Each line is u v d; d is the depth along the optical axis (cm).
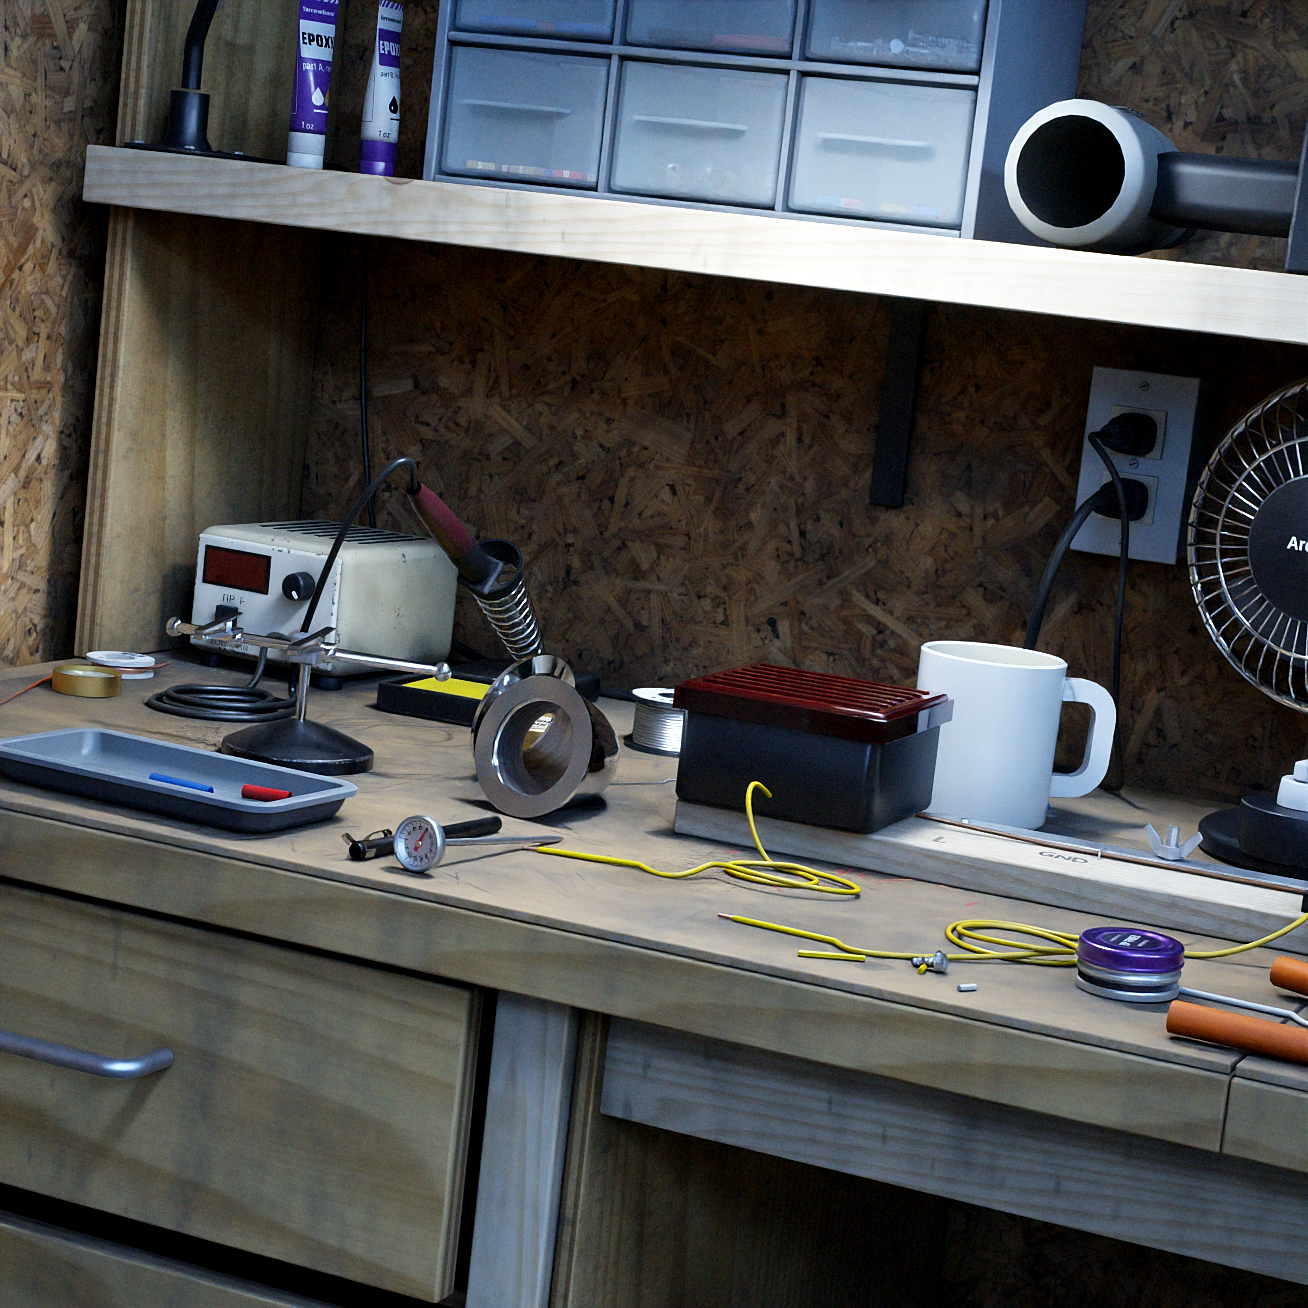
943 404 191.9
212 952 145.9
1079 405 188.2
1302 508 160.9
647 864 150.2
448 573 199.4
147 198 184.4
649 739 181.6
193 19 185.2
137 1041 148.1
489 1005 145.7
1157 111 184.5
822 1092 137.2
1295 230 156.2
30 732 166.7
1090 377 187.7
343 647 190.2
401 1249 142.9
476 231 175.3
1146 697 188.0
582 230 172.4
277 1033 144.7
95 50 190.4
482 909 138.3
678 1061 140.1
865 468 194.4
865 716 163.4
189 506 199.0
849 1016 130.9
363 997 142.5
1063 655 190.0
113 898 146.4
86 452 196.3
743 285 196.9
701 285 198.1
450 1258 142.9
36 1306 152.1
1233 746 186.0
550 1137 140.9
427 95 205.3
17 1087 151.4
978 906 148.9
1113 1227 132.0
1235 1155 124.3
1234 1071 125.2
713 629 199.9
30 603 193.4
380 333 208.4
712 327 198.0
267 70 199.1
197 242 194.9
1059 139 168.8
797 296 195.4
